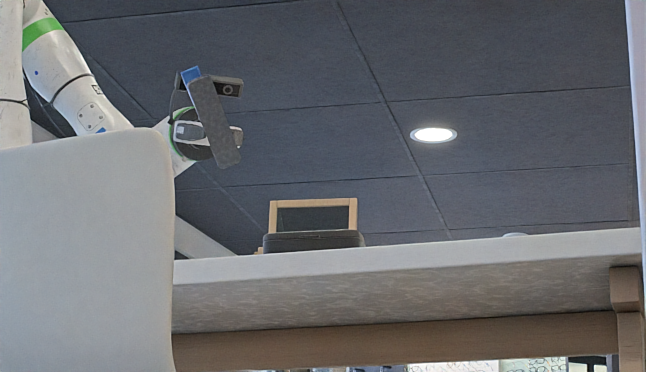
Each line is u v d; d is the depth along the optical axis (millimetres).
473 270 1949
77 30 5495
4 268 1617
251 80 6042
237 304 2196
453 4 5233
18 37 2388
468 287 2060
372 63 5836
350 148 6974
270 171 7371
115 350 1549
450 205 8005
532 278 1998
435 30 5482
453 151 7010
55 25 2571
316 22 5413
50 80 2526
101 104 2525
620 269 1919
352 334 2352
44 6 2593
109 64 5859
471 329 2289
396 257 1955
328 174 7418
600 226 8453
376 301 2165
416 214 8203
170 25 5446
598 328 2222
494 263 1909
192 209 8127
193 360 2431
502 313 2257
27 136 2327
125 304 1549
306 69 5909
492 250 1913
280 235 2061
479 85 6082
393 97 6241
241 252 9170
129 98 6263
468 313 2258
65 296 1575
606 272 1959
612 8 5247
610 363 8623
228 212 8187
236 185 7633
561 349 2231
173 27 5466
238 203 7992
